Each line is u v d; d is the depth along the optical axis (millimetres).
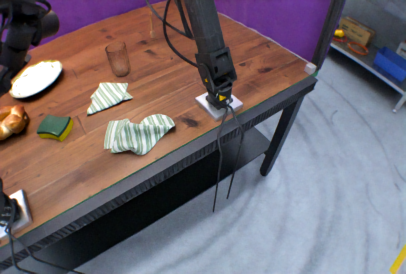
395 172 1281
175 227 1151
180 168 557
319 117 1590
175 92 665
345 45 1859
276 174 1321
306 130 1517
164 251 1076
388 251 984
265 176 1315
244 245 1084
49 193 476
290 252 1047
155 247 1088
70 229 462
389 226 1069
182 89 673
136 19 1003
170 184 1041
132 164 521
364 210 1146
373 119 1577
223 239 1107
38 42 403
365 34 1791
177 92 665
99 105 628
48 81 722
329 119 1578
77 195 474
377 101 1707
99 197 475
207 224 1157
